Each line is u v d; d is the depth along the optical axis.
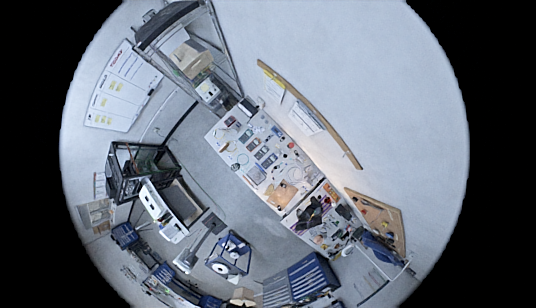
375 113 0.233
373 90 0.193
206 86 0.982
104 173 0.691
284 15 0.189
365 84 0.202
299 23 0.190
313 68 0.306
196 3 0.205
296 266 1.799
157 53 0.643
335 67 0.240
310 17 0.155
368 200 0.562
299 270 1.650
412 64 0.060
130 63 0.465
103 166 0.690
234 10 0.247
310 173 1.178
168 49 0.564
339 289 0.936
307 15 0.154
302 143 1.017
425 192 0.135
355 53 0.160
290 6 0.151
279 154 1.138
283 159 1.181
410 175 0.198
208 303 1.392
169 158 1.941
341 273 1.259
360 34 0.112
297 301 0.979
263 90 0.773
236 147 1.184
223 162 1.939
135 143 1.151
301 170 1.165
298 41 0.251
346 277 1.093
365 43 0.120
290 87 0.482
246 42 0.416
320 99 0.404
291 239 1.910
